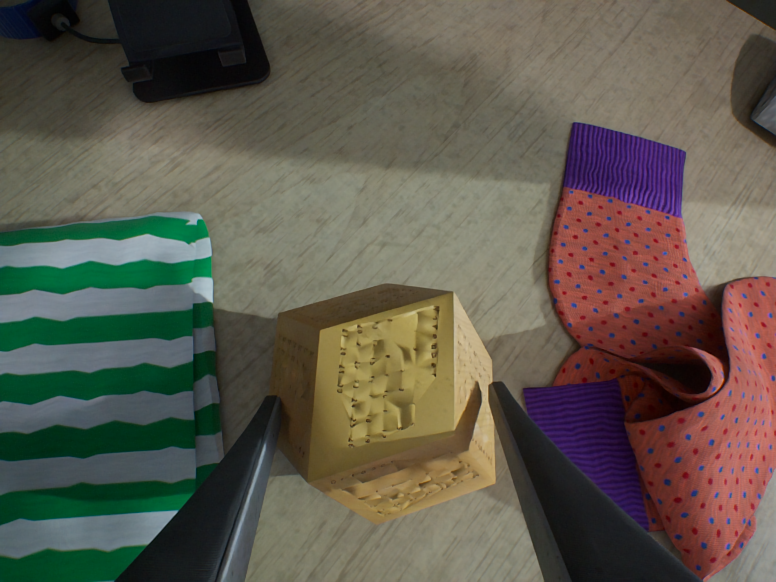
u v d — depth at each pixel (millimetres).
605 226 236
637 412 195
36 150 238
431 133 252
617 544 97
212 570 97
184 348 197
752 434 194
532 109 260
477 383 159
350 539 188
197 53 257
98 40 253
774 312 225
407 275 225
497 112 259
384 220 234
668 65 276
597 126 256
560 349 217
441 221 235
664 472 182
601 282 225
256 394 204
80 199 231
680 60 278
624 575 91
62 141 241
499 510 194
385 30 274
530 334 219
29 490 180
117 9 205
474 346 161
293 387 152
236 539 106
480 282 226
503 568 187
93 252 205
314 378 139
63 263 202
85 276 203
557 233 234
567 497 110
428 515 192
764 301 226
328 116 253
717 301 228
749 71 278
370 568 185
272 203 234
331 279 223
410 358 142
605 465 197
